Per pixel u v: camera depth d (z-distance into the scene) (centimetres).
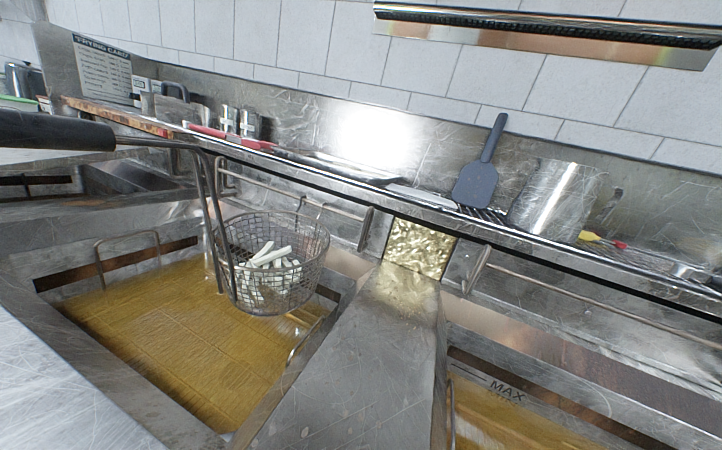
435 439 22.4
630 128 52.2
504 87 58.3
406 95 66.8
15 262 35.1
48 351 20.2
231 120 79.8
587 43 50.7
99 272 44.2
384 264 52.2
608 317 41.4
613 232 56.9
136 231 48.5
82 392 18.2
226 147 59.6
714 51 44.9
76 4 105.5
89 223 42.6
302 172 53.4
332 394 23.0
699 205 50.3
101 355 23.8
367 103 67.3
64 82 75.5
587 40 50.6
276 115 81.8
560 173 39.7
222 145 59.9
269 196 61.9
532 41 53.8
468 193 56.6
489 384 45.7
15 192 68.9
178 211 56.6
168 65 93.4
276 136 84.2
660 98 49.3
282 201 60.8
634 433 38.5
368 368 26.6
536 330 42.8
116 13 98.3
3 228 34.5
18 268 35.6
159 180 70.2
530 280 39.2
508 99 58.6
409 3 58.5
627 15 47.9
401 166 71.0
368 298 39.0
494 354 43.7
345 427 20.6
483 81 59.4
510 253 46.3
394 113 67.6
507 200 63.2
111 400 18.2
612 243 53.6
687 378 39.1
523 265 44.1
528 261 43.6
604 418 39.5
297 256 54.8
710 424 35.1
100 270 44.1
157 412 19.9
